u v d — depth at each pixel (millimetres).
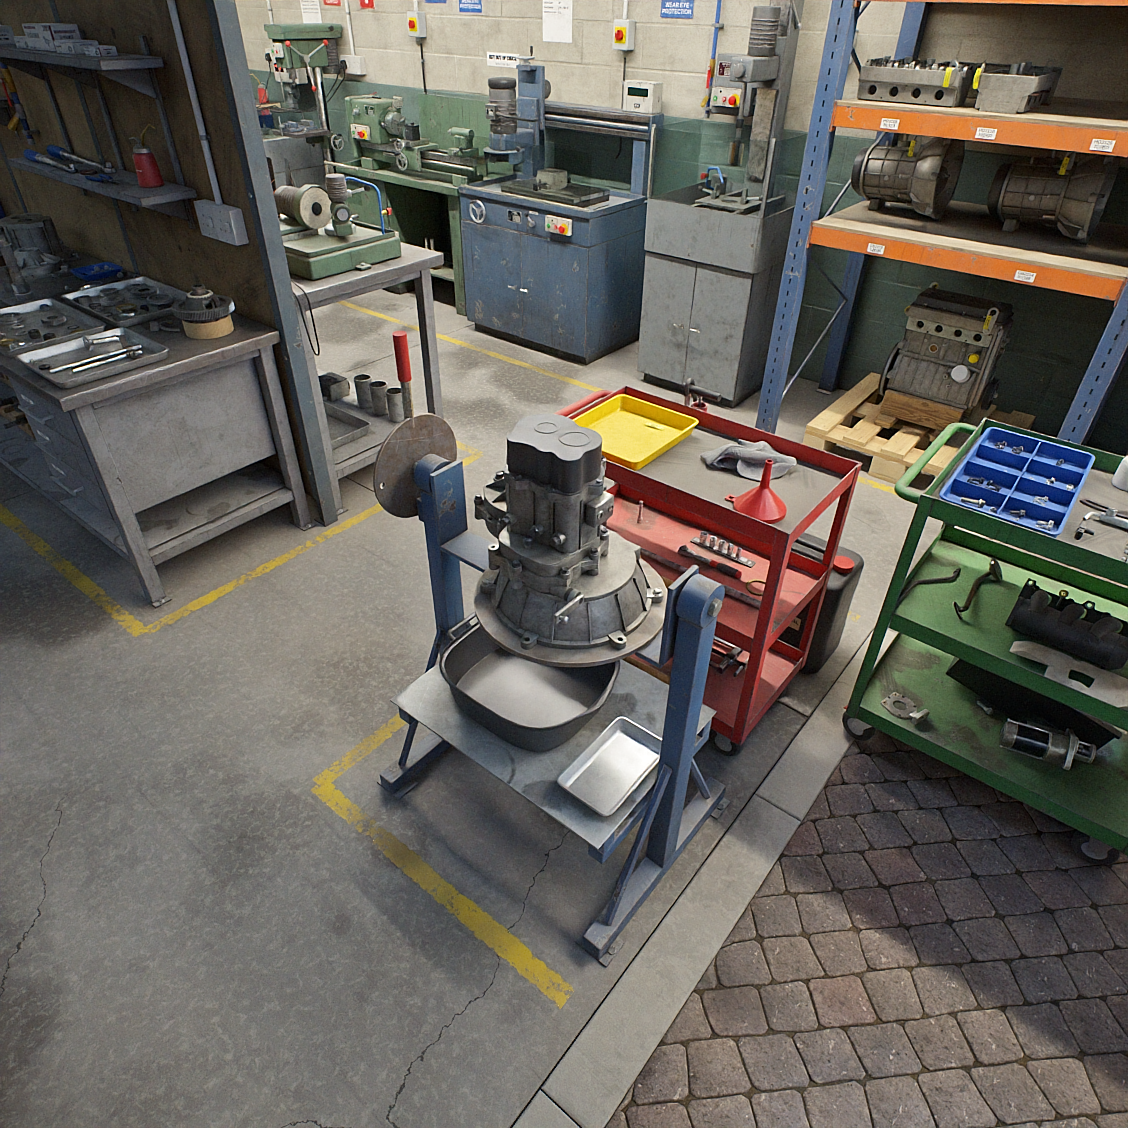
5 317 2600
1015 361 3598
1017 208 2852
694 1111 1482
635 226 4232
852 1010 1633
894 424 3597
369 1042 1571
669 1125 1463
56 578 2780
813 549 2318
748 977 1685
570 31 4224
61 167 2700
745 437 2040
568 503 1370
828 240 3072
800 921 1792
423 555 2920
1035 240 2889
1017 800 2068
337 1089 1504
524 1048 1566
